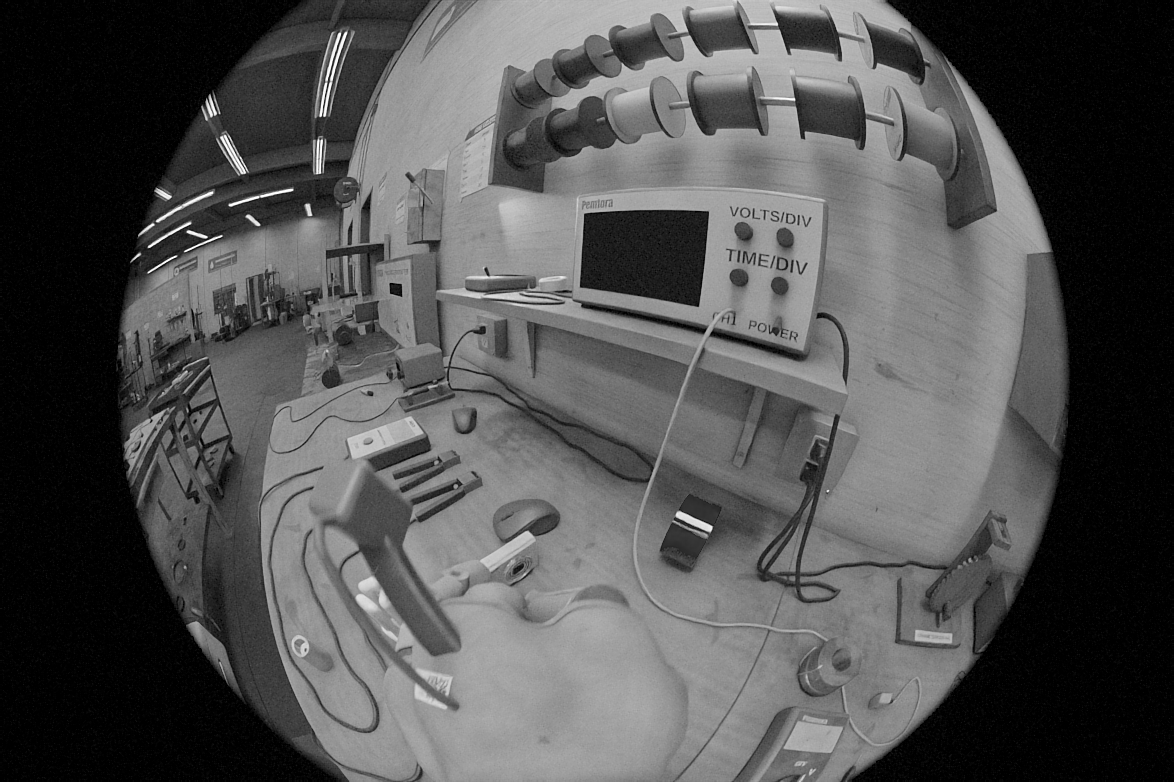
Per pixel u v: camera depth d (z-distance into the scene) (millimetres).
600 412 649
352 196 2546
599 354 609
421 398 691
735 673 176
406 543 314
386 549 53
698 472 521
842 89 113
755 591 278
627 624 72
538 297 468
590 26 346
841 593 234
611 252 331
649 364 537
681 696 52
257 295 6961
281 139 2108
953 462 187
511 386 833
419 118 1004
